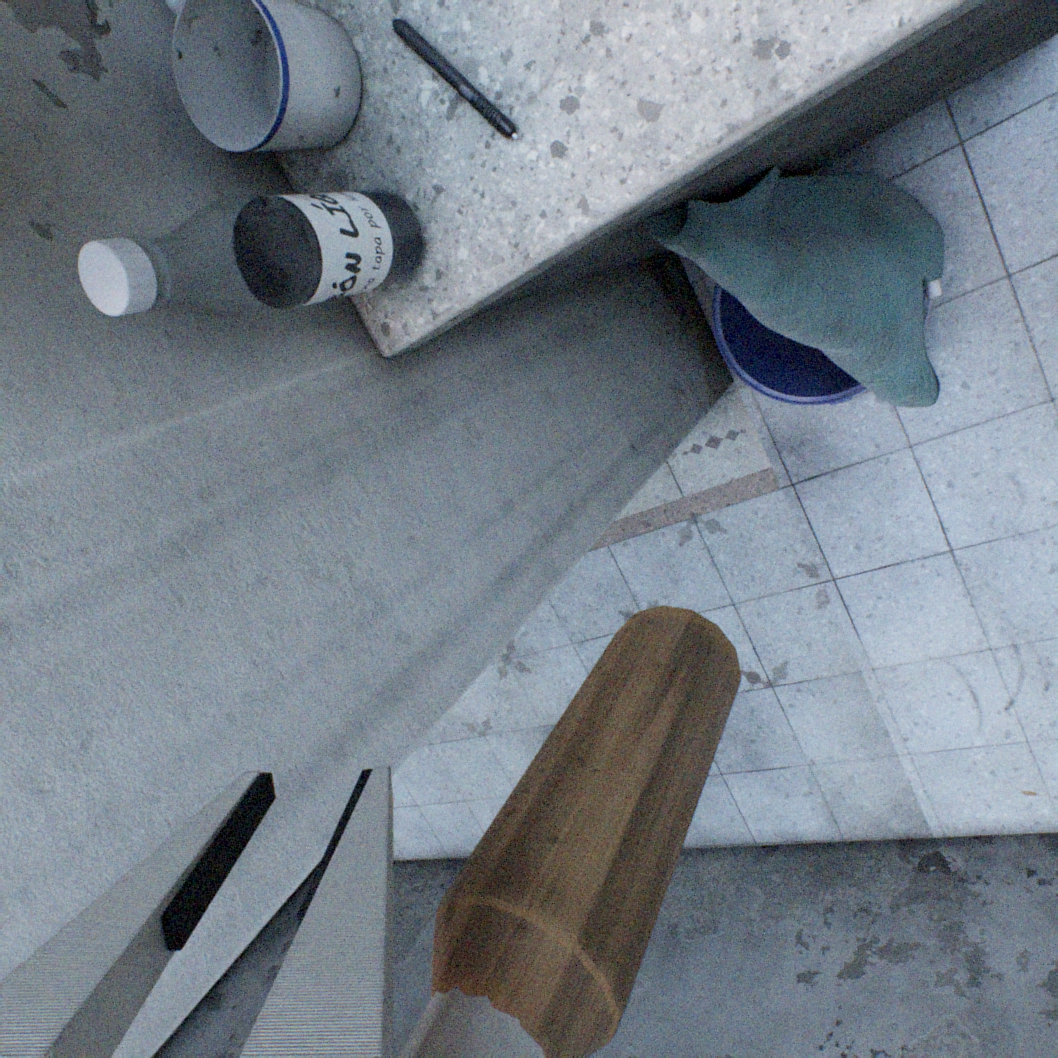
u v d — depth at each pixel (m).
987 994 1.169
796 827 1.632
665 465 1.422
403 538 0.531
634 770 0.120
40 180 0.390
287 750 0.409
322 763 0.424
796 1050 1.231
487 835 0.115
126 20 0.466
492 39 0.432
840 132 0.745
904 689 1.389
